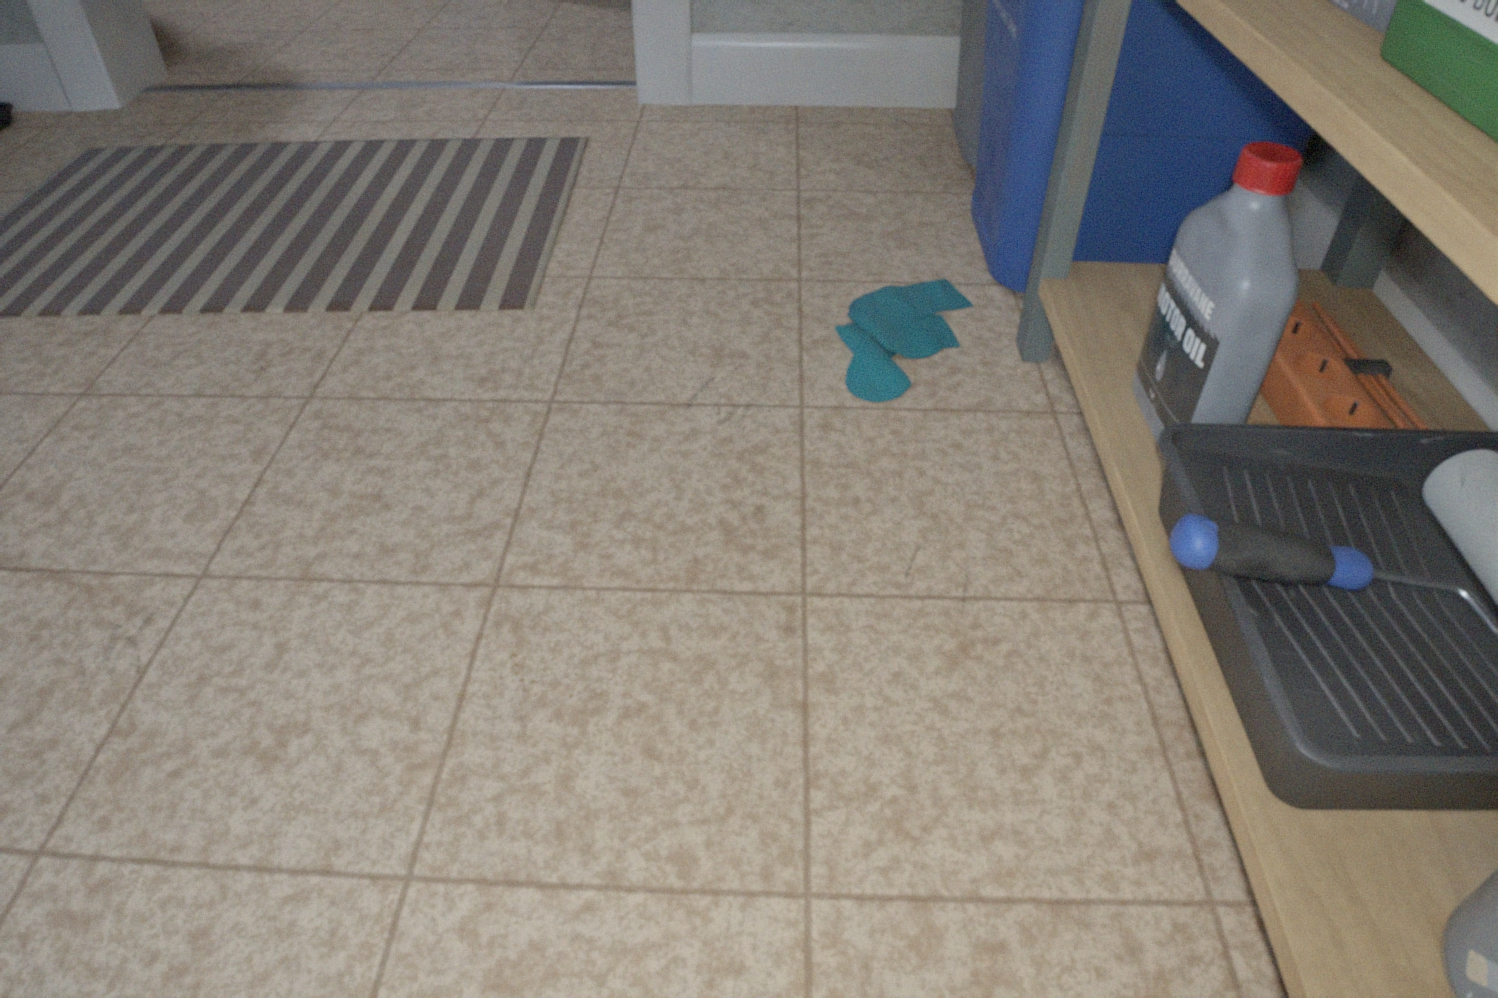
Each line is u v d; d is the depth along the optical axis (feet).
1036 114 3.179
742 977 1.816
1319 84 1.507
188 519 2.763
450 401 3.183
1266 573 1.806
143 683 2.325
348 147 4.754
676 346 3.420
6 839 2.008
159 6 6.866
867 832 2.040
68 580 2.581
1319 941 1.528
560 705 2.284
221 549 2.672
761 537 2.705
